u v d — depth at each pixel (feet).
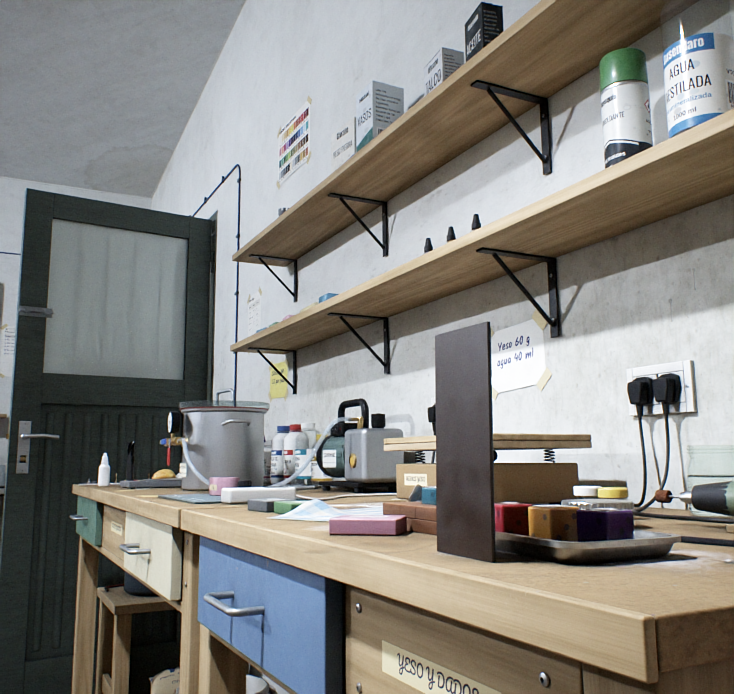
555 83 4.321
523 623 1.364
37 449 9.539
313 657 2.251
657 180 3.140
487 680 1.595
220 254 10.884
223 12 10.776
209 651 3.443
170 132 13.698
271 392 8.538
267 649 2.600
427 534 2.392
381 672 2.004
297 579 2.402
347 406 5.922
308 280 7.767
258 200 9.451
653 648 1.122
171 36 11.196
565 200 3.387
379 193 6.084
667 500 2.630
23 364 9.589
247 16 10.452
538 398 4.412
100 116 13.066
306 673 2.289
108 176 15.097
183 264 11.016
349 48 7.222
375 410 6.242
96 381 10.052
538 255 4.287
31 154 14.109
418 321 5.711
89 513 6.952
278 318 8.502
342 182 5.836
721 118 2.676
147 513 4.440
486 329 1.813
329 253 7.324
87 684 7.651
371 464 5.298
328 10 7.770
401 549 2.000
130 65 11.784
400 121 4.854
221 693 3.435
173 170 14.277
